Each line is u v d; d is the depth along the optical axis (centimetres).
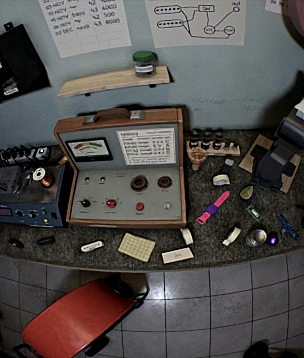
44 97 61.4
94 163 64.3
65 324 50.7
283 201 61.5
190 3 32.6
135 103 68.3
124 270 56.6
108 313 61.5
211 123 78.7
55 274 126.1
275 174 34.9
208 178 70.5
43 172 61.0
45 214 62.3
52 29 37.2
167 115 50.5
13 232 66.4
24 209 62.9
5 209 63.7
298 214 57.8
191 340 89.3
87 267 57.6
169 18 37.5
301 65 45.8
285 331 77.6
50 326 48.6
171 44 45.7
